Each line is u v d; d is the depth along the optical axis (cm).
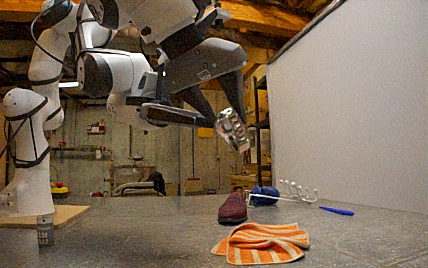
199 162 405.5
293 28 189.5
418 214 51.4
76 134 427.2
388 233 40.8
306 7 186.1
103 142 439.4
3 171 379.9
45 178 62.2
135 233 52.7
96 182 428.1
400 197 58.9
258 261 35.3
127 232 53.2
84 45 46.6
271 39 237.5
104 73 44.0
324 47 93.8
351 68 79.2
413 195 54.6
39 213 57.5
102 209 81.5
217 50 27.9
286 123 129.1
